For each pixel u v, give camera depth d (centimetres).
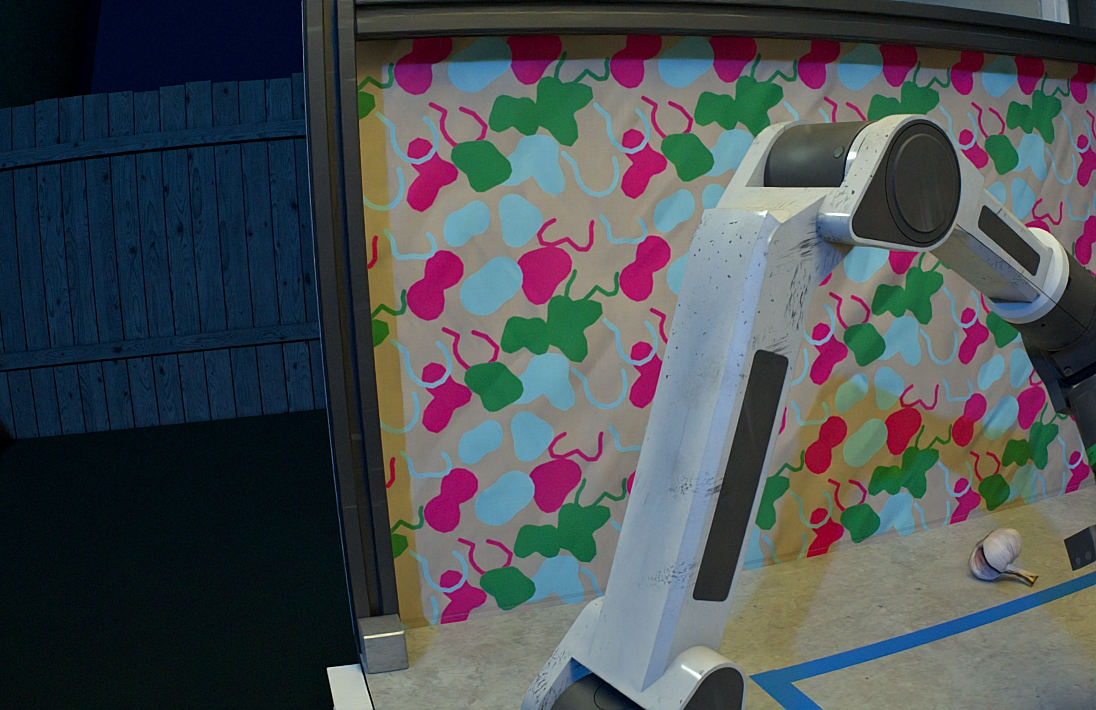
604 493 92.3
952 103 97.7
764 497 97.6
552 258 87.3
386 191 82.1
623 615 43.1
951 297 101.0
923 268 99.3
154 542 326.7
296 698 221.7
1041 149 102.3
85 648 252.3
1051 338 55.3
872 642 80.4
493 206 85.1
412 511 87.0
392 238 82.9
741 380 40.9
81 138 484.8
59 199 486.3
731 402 40.8
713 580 41.6
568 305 88.4
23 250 483.7
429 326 85.0
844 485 100.3
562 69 85.0
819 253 42.3
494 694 76.2
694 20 83.7
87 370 504.6
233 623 262.9
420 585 88.2
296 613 270.3
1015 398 106.1
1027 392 106.5
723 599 42.0
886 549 100.6
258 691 224.4
